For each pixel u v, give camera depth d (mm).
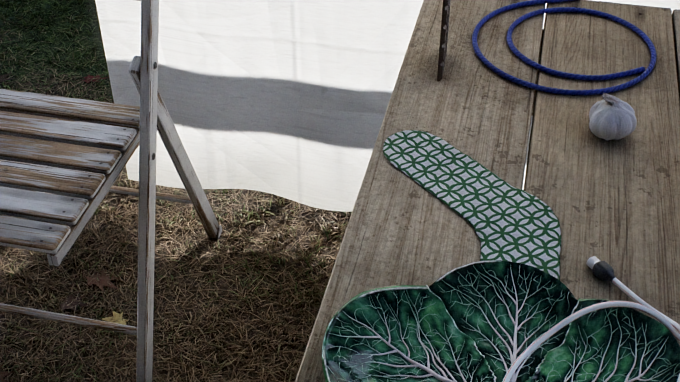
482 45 1183
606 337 775
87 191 1449
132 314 1864
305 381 771
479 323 799
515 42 1189
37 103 1638
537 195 955
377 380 749
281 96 1911
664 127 1045
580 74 1131
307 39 1811
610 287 853
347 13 1754
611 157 1003
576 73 1133
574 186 966
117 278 1940
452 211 936
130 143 1569
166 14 1847
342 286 856
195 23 1834
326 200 2047
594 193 957
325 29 1787
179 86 1946
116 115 1608
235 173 2066
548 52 1171
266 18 1798
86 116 1607
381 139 1030
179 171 1769
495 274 821
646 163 995
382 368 759
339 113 1895
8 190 1452
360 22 1759
